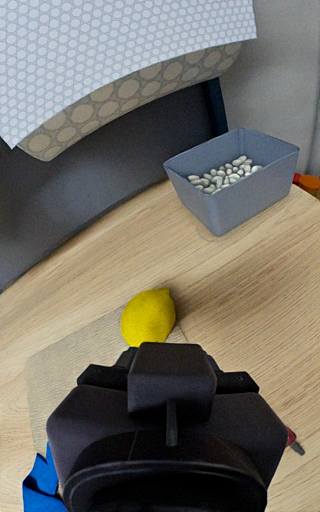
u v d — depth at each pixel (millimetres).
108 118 195
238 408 60
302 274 246
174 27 96
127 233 439
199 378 56
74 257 469
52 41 78
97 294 372
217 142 353
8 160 299
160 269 349
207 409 54
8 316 457
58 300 407
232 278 289
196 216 372
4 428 262
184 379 56
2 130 110
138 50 106
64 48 86
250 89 380
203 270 316
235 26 102
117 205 523
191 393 54
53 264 493
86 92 120
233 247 318
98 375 85
